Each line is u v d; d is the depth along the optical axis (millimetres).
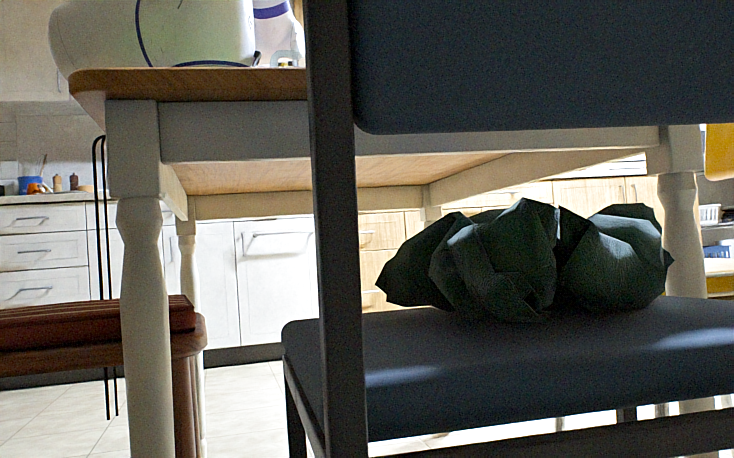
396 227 3309
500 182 1318
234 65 1017
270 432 1880
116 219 655
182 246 1602
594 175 3589
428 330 492
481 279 425
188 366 735
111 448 1832
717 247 4025
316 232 305
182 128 675
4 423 2239
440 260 482
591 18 309
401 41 293
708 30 323
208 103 683
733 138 1218
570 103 314
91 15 1035
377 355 414
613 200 3621
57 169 3514
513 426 1765
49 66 3225
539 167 1156
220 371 2981
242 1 1043
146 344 641
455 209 3393
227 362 3132
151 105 653
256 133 693
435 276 465
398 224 3313
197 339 730
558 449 334
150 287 647
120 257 2973
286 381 679
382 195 1746
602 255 437
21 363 668
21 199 2875
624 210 549
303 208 1693
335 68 291
